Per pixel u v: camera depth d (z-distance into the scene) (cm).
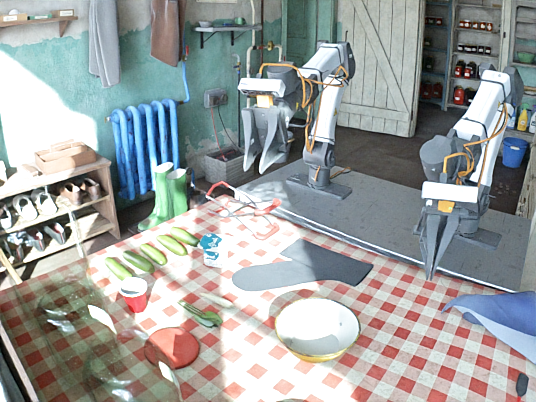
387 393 40.1
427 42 517.7
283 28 338.1
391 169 304.6
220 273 69.8
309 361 45.9
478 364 42.2
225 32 284.7
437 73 512.9
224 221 89.6
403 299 60.1
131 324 54.0
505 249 71.4
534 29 279.9
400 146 359.4
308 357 44.1
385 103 389.1
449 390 38.9
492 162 74.8
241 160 279.7
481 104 67.9
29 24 170.1
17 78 170.0
